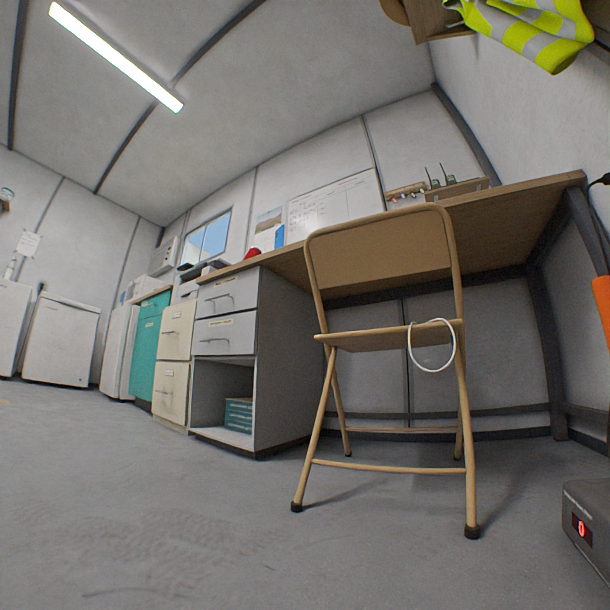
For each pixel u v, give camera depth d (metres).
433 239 0.571
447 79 1.105
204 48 1.200
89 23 0.873
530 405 0.685
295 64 1.374
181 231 2.955
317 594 0.201
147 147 2.036
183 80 1.438
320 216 1.663
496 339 0.880
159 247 3.074
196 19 1.015
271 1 0.947
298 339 1.156
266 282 1.018
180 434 1.038
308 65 1.378
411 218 0.585
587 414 0.409
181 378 1.148
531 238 0.660
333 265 0.716
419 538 0.297
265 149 2.189
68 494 0.322
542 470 0.407
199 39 1.149
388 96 1.555
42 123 1.466
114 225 2.777
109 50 1.030
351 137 1.743
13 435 0.478
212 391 1.167
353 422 1.157
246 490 0.535
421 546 0.274
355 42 1.180
